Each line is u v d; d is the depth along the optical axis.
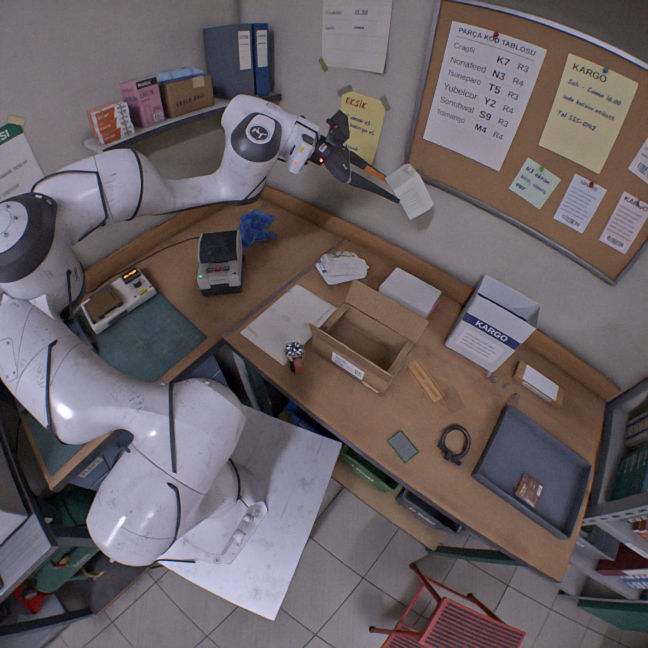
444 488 0.561
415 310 0.809
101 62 0.505
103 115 0.506
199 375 0.808
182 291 0.868
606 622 0.720
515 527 0.498
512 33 0.367
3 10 0.233
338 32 0.586
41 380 0.235
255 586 0.463
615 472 0.539
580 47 0.302
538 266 0.668
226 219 1.109
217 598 0.947
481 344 0.707
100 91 0.557
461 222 0.753
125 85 0.537
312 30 0.618
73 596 0.812
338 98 0.733
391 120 0.688
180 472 0.274
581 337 0.678
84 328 0.756
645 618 0.449
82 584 0.839
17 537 0.392
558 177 0.500
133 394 0.287
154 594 0.913
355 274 0.908
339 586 1.017
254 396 1.140
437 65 0.511
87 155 0.640
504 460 0.592
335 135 0.468
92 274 0.835
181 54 0.657
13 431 0.796
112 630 0.760
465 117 0.555
